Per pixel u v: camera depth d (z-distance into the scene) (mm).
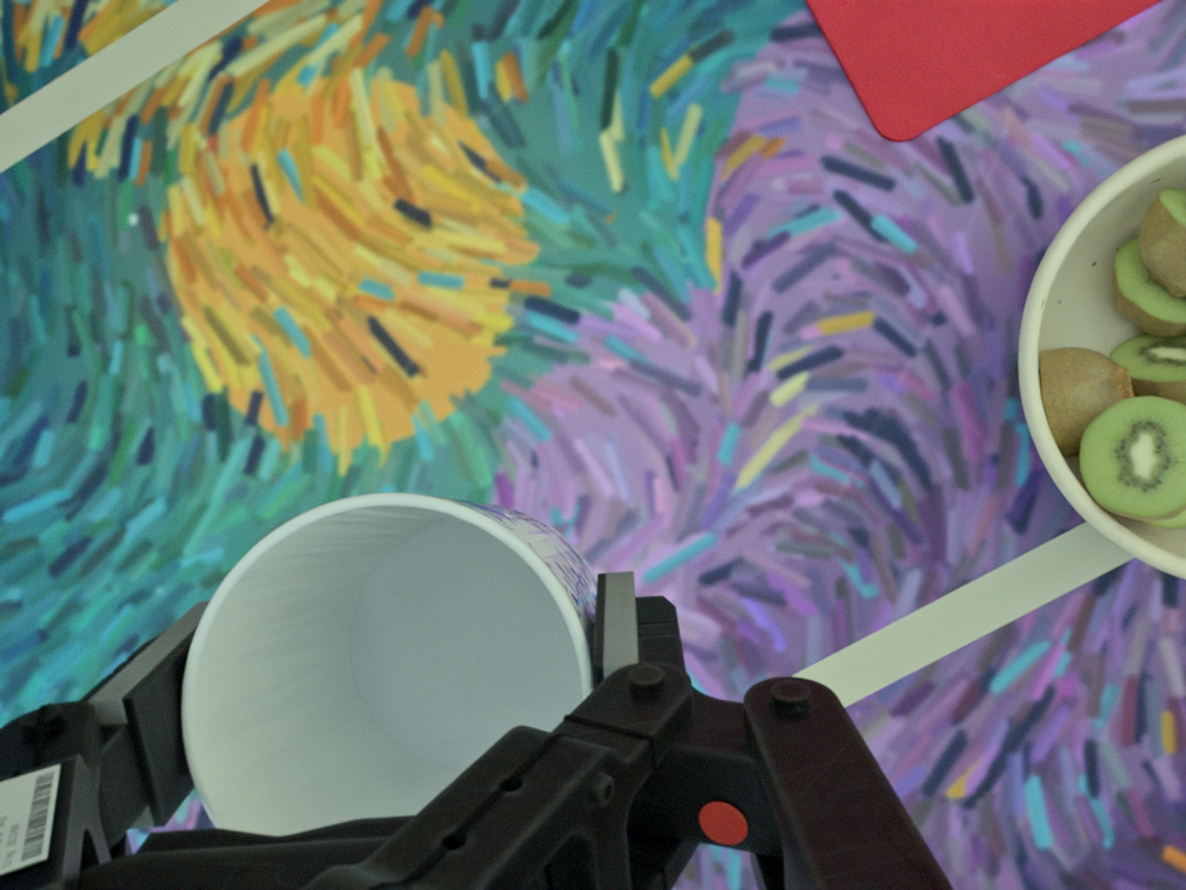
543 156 498
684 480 495
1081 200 475
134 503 522
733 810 107
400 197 506
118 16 517
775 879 104
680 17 491
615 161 495
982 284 480
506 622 212
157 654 135
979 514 483
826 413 488
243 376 515
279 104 510
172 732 131
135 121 518
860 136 484
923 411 484
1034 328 400
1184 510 385
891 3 477
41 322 525
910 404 485
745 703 107
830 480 489
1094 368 424
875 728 489
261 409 515
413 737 204
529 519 182
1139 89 472
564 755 91
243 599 142
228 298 515
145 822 127
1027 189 477
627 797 97
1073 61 474
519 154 500
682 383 494
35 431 526
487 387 504
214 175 514
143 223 518
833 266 487
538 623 212
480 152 501
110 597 524
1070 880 482
